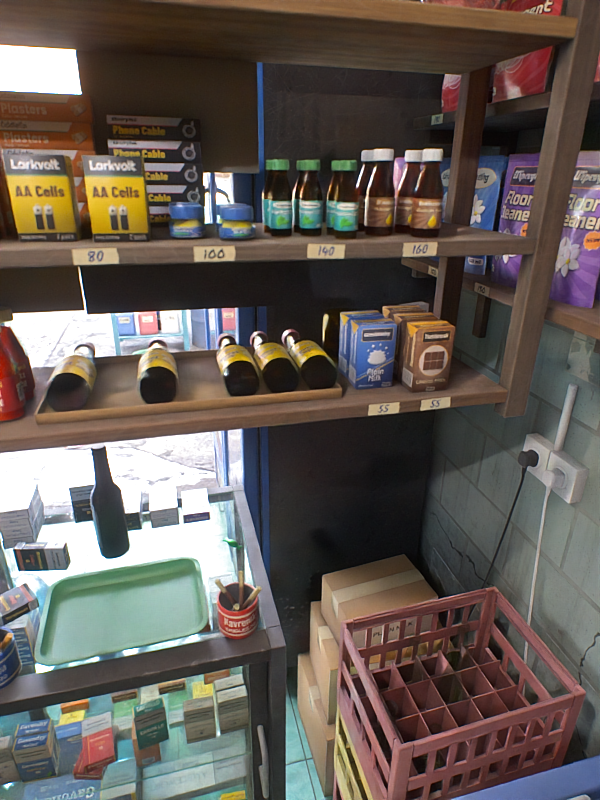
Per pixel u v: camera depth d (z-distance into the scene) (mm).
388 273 1390
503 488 1389
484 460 1466
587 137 1017
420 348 766
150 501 1059
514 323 786
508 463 1358
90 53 733
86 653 750
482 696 1188
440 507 1747
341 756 1373
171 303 898
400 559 1598
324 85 1173
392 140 1257
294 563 1712
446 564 1745
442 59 748
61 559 922
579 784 819
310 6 546
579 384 1094
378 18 566
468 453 1544
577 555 1144
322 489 1621
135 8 532
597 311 773
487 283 962
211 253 619
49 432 662
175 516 1048
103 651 753
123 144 740
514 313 784
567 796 804
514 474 1337
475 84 849
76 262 587
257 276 917
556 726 1263
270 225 689
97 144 778
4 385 665
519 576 1354
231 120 810
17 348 717
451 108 1061
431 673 1342
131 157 589
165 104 780
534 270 740
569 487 1104
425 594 1466
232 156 831
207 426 709
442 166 1179
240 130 819
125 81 756
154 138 747
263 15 550
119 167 591
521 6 855
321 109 1191
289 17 555
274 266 917
